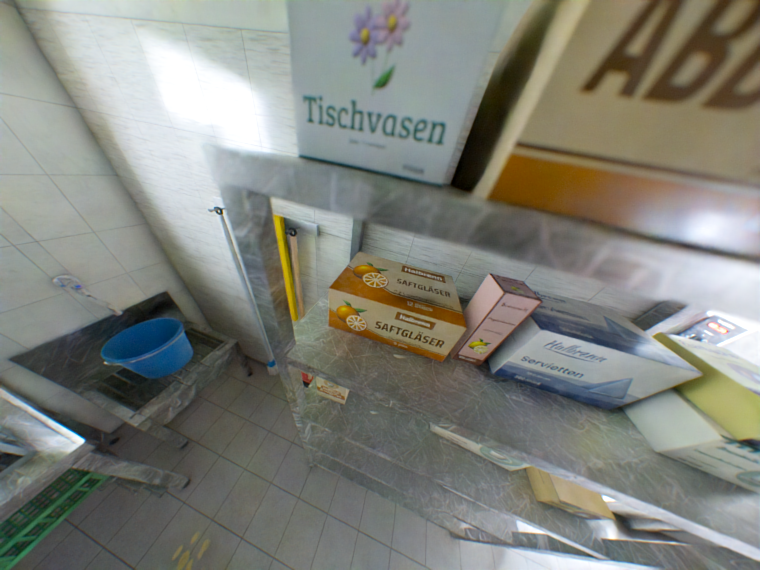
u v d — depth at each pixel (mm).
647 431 342
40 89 647
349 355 382
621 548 430
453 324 338
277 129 543
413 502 974
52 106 675
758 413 261
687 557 351
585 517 480
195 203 809
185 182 760
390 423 598
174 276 1195
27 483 467
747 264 101
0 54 577
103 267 902
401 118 177
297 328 417
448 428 319
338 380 346
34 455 509
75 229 797
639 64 107
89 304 895
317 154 221
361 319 393
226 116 566
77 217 793
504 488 514
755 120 107
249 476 1073
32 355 781
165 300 1176
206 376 1149
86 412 996
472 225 131
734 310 113
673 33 99
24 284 725
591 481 276
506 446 295
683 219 137
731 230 134
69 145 728
